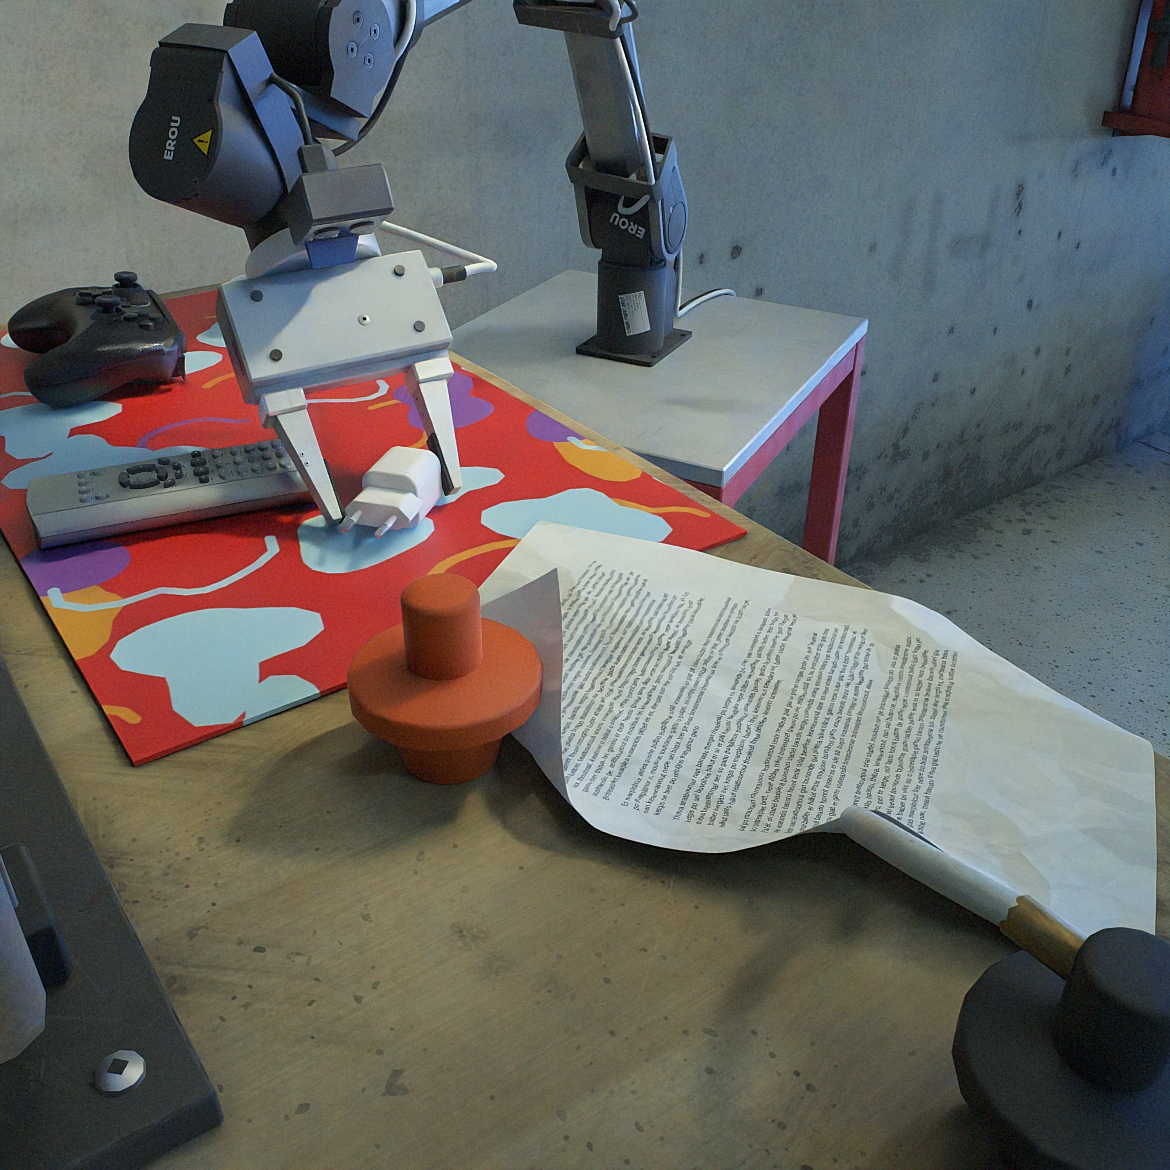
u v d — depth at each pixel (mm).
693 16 1485
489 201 1426
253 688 468
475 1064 322
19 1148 280
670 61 1495
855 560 2267
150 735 441
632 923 368
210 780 424
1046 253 2209
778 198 1718
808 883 384
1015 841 400
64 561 554
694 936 364
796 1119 308
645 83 1487
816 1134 304
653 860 392
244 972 348
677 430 928
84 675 474
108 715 451
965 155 1936
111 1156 283
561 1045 328
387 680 405
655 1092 315
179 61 526
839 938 363
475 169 1394
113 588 533
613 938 363
